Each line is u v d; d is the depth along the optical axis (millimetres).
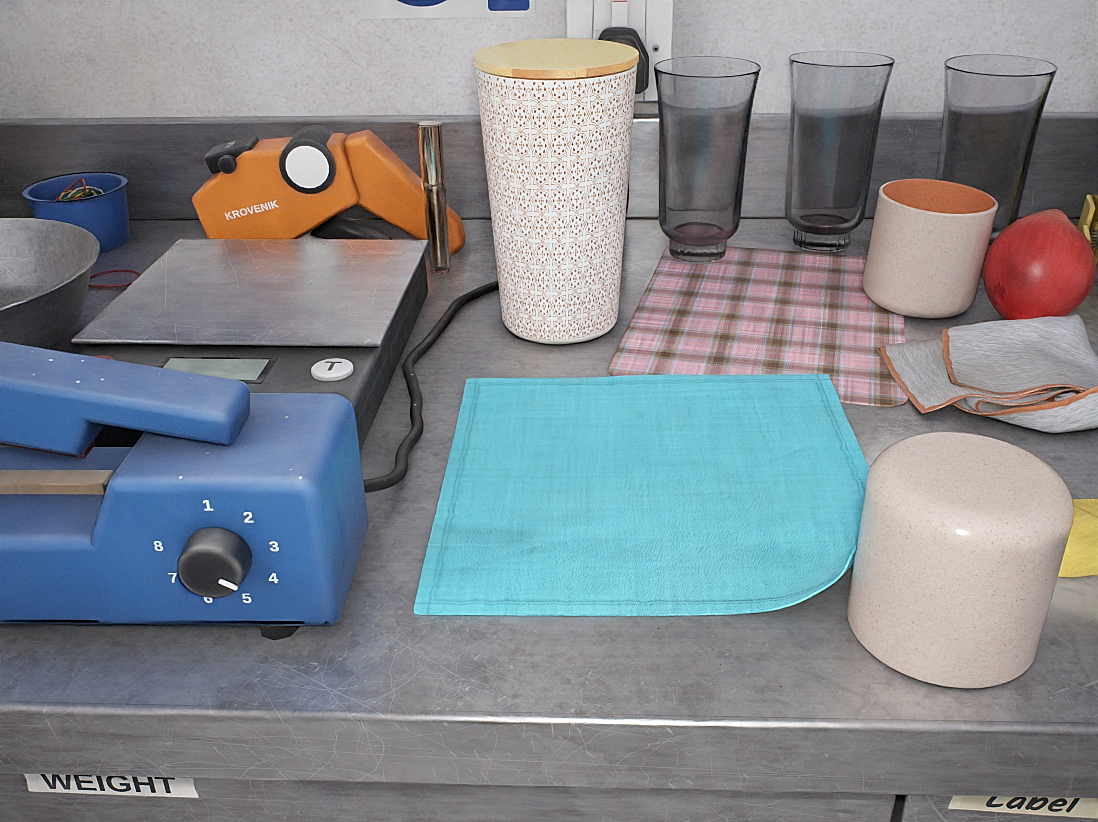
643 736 421
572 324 706
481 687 435
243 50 912
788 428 613
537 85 622
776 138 906
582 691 432
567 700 428
